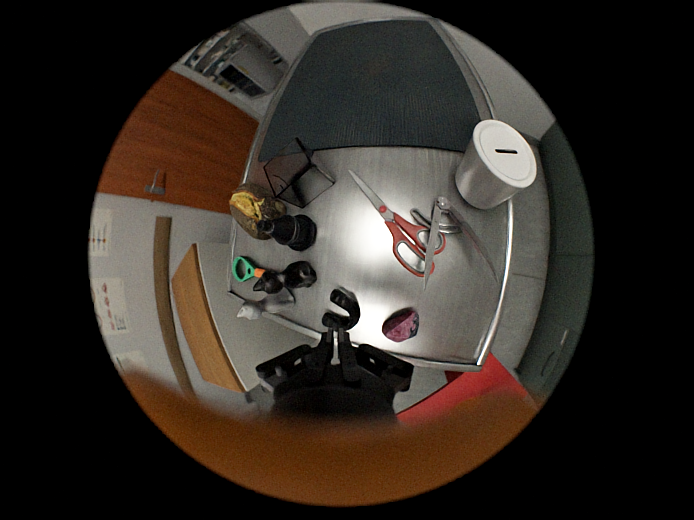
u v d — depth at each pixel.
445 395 0.312
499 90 0.391
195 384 0.974
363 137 0.269
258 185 0.343
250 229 0.302
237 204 0.321
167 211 0.813
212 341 0.603
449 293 0.225
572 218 0.335
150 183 0.554
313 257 0.308
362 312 0.274
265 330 0.849
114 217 0.391
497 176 0.116
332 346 0.162
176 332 0.910
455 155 0.217
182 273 0.732
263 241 0.355
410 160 0.246
